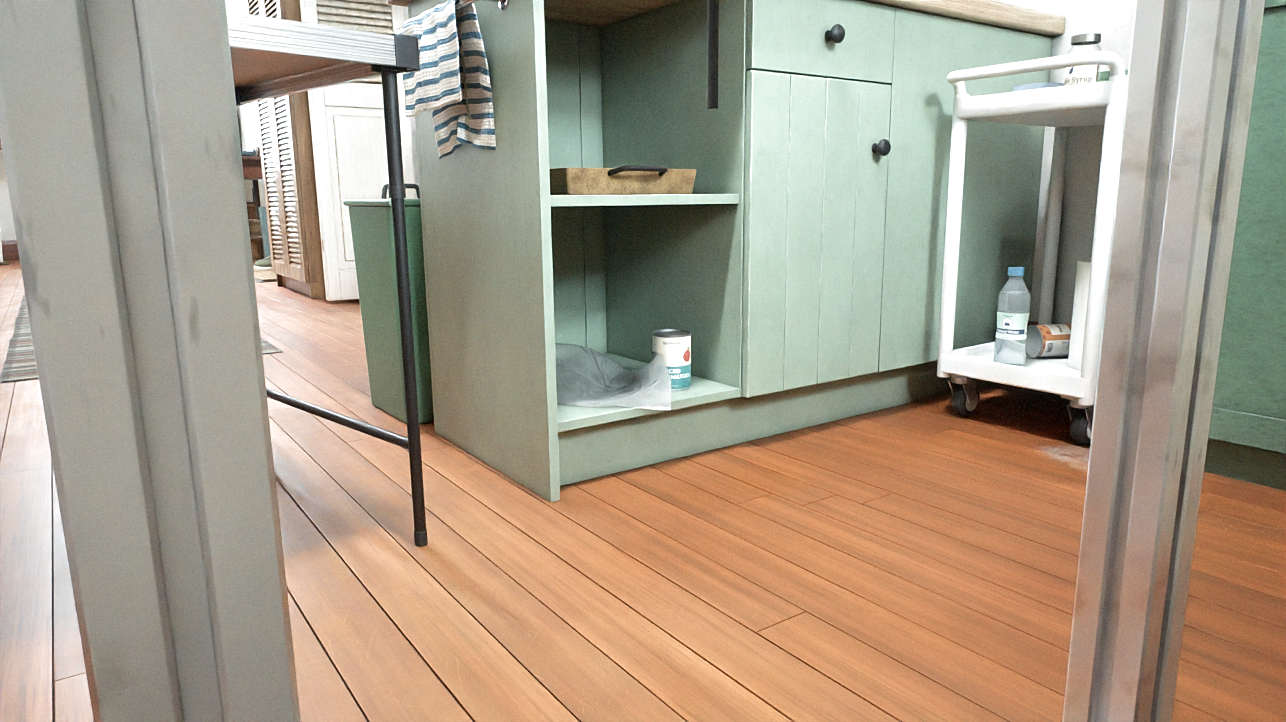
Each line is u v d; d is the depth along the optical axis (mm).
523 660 901
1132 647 432
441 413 1727
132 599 174
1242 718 791
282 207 4338
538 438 1371
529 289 1331
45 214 156
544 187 1266
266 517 186
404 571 1118
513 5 1259
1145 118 397
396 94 1076
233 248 173
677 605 1019
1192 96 379
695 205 1643
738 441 1676
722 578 1089
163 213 167
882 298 1779
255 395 180
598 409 1454
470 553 1172
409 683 860
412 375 1148
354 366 2483
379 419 1886
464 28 1339
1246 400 1396
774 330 1603
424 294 1788
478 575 1104
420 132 1630
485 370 1514
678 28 1618
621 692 841
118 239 168
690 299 1693
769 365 1610
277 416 1920
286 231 4334
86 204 159
